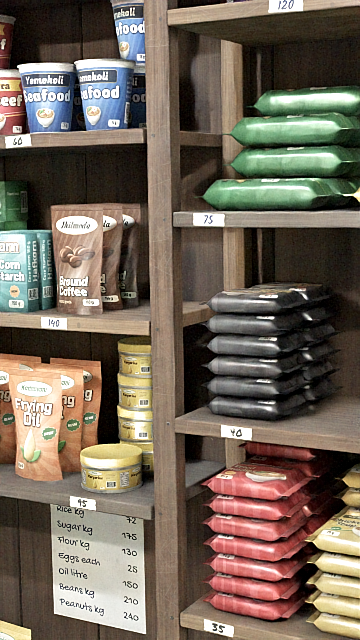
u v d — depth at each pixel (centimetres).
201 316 165.7
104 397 190.3
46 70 158.4
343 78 161.2
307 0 133.1
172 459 152.3
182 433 153.4
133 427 170.9
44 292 167.8
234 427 145.9
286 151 148.6
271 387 145.5
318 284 162.0
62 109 160.8
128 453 164.7
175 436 151.7
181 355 151.9
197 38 172.5
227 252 170.6
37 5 182.4
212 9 139.8
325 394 158.9
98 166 184.9
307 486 158.7
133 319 153.9
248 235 170.1
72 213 161.7
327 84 162.5
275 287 158.3
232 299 146.8
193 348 180.0
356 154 153.6
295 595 155.4
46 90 159.2
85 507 160.3
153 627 191.2
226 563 152.2
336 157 145.1
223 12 139.0
